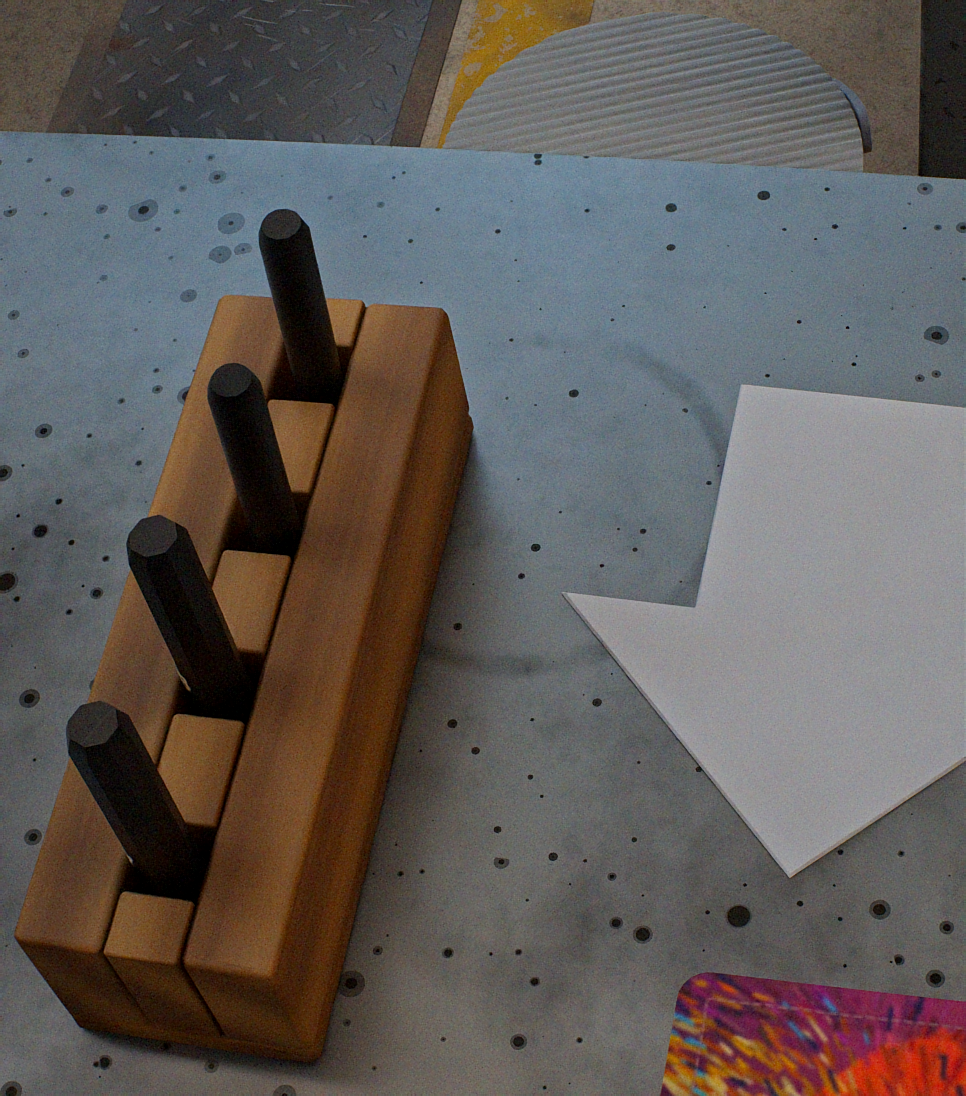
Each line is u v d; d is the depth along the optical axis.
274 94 1.901
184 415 0.554
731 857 0.523
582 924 0.519
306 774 0.493
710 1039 0.497
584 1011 0.507
